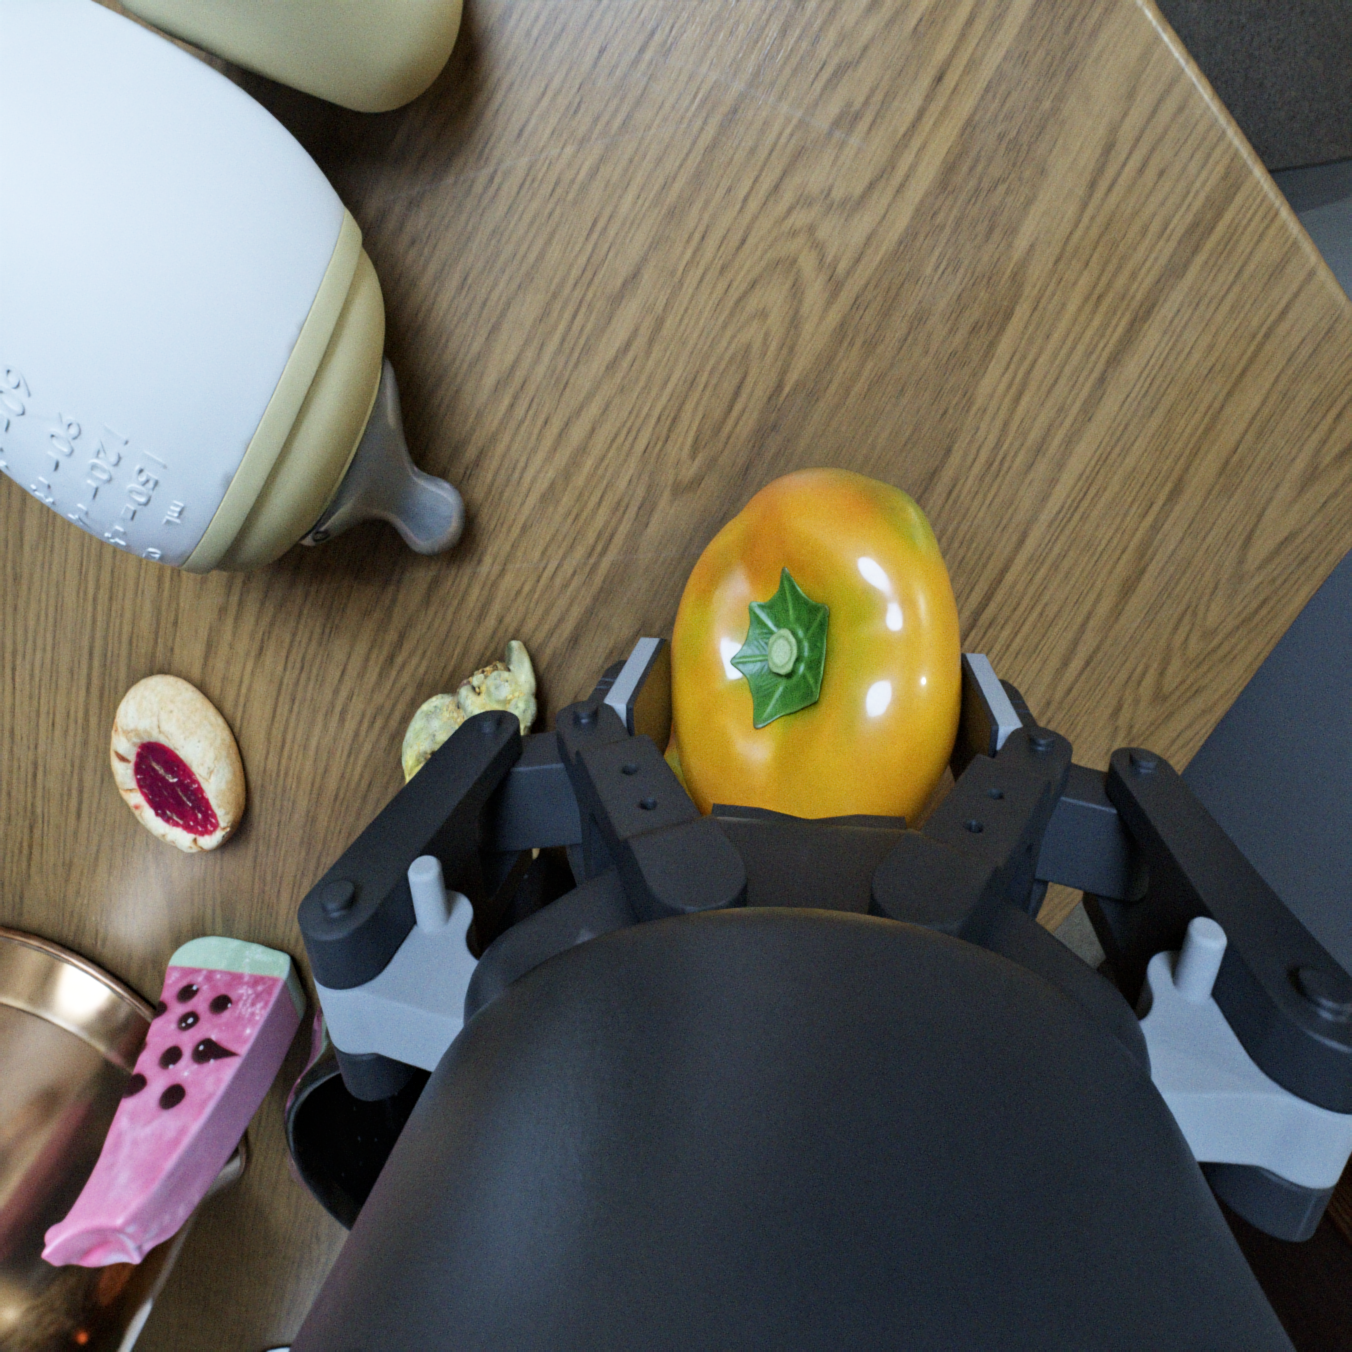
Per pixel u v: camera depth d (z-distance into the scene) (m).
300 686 0.208
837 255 0.162
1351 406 0.174
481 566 0.193
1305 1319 0.841
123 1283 0.240
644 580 0.195
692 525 0.189
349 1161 0.201
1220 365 0.170
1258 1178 0.064
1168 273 0.161
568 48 0.143
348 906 0.083
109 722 0.213
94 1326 0.228
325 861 0.236
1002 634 0.203
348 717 0.212
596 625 0.201
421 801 0.105
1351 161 0.605
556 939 0.081
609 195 0.157
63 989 0.253
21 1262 0.211
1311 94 0.740
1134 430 0.178
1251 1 0.703
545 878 0.211
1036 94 0.145
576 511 0.187
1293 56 0.724
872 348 0.171
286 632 0.200
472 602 0.197
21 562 0.189
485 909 0.115
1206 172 0.150
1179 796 0.096
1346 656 0.351
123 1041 0.261
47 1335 0.214
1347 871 0.383
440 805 0.105
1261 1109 0.061
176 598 0.195
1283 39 0.718
